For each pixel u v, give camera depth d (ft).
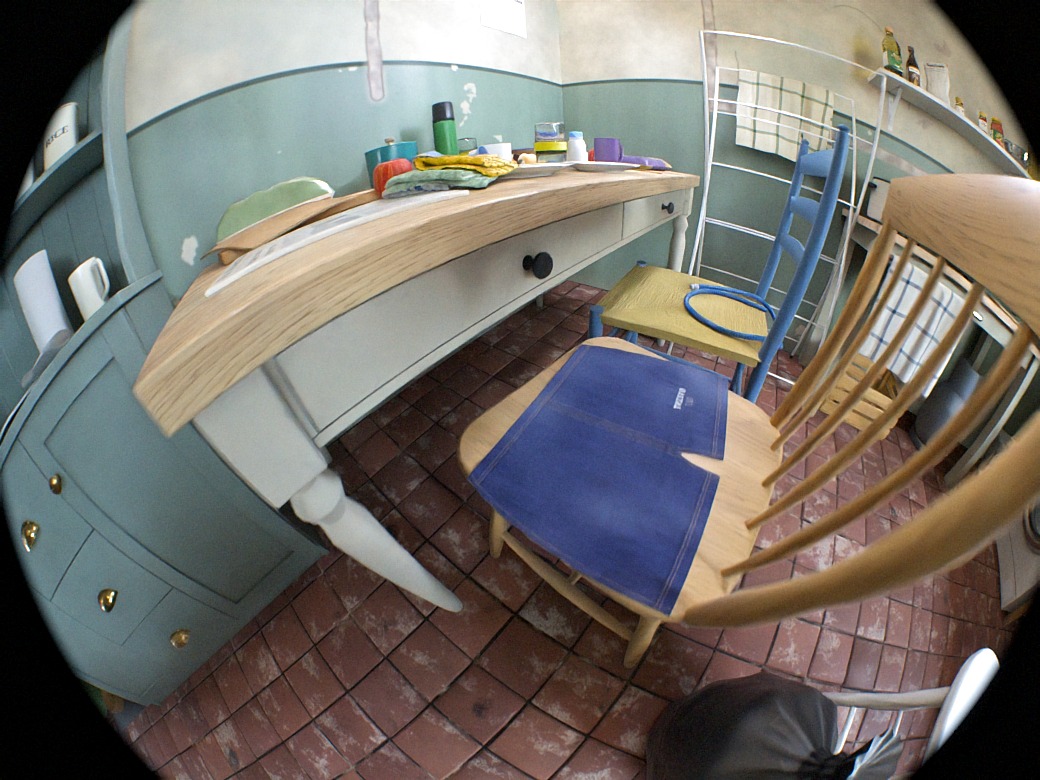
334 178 2.249
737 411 1.443
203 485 1.152
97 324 0.397
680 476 1.187
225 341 0.384
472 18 2.190
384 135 2.419
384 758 0.880
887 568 0.181
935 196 0.246
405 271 0.682
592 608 1.497
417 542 2.415
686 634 1.657
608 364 1.792
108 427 0.527
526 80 3.399
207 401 0.373
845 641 1.070
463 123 3.074
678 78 2.911
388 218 0.791
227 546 1.314
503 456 1.337
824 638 1.201
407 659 1.601
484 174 1.202
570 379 1.708
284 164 1.774
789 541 0.569
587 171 1.980
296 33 1.030
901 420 2.692
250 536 1.494
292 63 1.229
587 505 1.132
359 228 0.739
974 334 1.289
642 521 1.055
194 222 1.300
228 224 1.332
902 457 2.237
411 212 0.813
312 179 1.764
